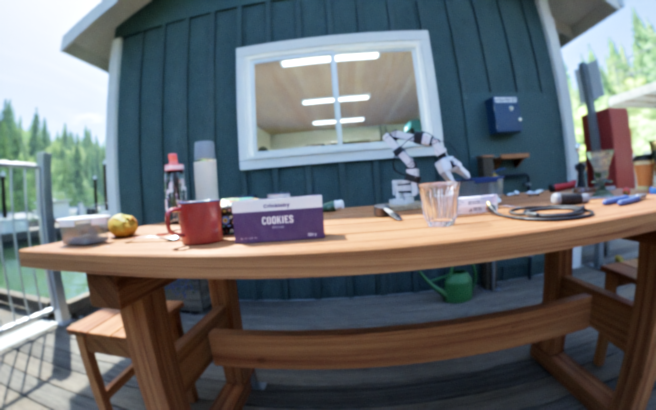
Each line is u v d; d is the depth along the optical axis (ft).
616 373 2.424
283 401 3.246
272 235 1.612
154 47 7.274
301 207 1.619
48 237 4.989
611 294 2.197
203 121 7.157
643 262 1.733
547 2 6.359
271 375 3.845
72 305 5.353
